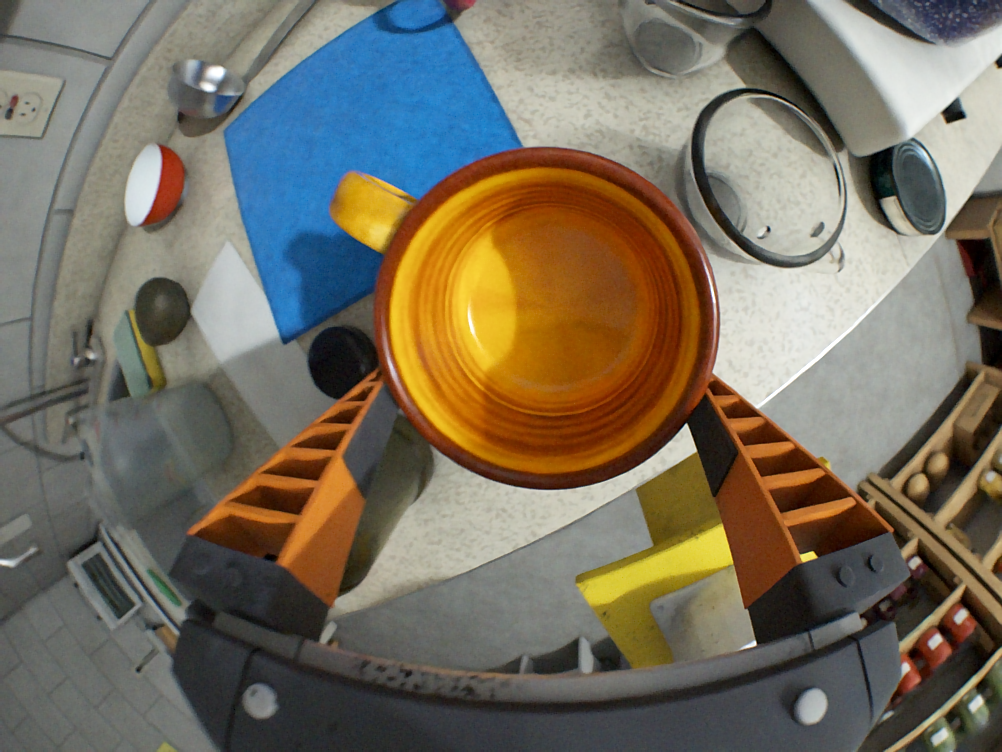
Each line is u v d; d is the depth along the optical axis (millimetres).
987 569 299
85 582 665
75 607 671
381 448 107
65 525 586
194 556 55
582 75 201
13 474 269
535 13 190
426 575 316
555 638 1442
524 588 1384
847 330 210
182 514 579
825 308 209
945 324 826
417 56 209
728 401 93
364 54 212
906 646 422
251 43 218
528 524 285
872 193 177
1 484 228
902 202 147
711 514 308
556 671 1511
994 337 726
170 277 292
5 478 241
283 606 54
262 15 204
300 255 259
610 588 246
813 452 1073
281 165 243
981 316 679
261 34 214
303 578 62
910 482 848
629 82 197
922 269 813
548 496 276
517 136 216
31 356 245
